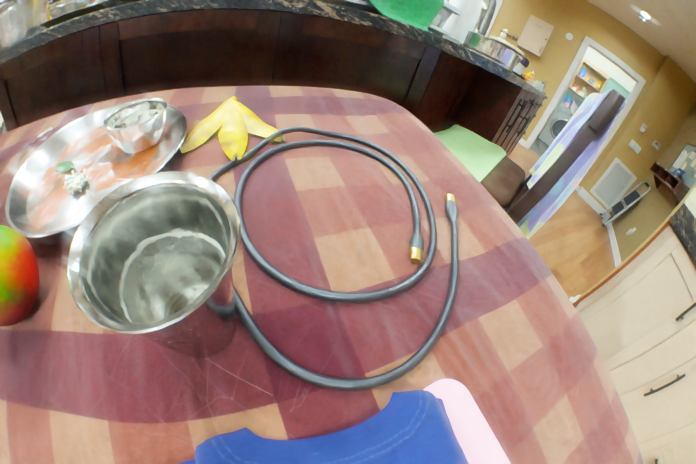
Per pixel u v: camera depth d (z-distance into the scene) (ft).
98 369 0.269
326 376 0.414
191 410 0.307
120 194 0.253
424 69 2.425
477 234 0.809
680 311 1.189
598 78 10.938
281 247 0.601
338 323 0.510
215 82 1.895
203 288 0.462
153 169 0.636
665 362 1.169
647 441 0.955
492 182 2.082
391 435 0.340
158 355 0.347
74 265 0.169
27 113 0.924
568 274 4.965
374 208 0.784
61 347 0.246
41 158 0.456
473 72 3.169
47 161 0.486
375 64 2.277
